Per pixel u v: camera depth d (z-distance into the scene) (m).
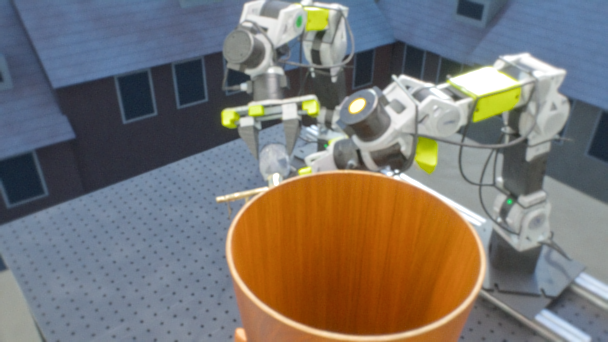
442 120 0.689
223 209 1.186
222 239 1.100
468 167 2.757
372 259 0.667
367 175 0.617
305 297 0.692
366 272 0.679
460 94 0.720
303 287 0.682
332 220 0.648
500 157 2.850
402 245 0.635
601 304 0.939
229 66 0.837
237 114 0.909
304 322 0.710
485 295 0.956
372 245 0.658
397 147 0.696
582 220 2.377
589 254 2.178
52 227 1.124
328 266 0.680
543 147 0.815
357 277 0.687
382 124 0.675
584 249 2.205
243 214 0.551
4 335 1.788
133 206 1.192
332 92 1.137
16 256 1.044
